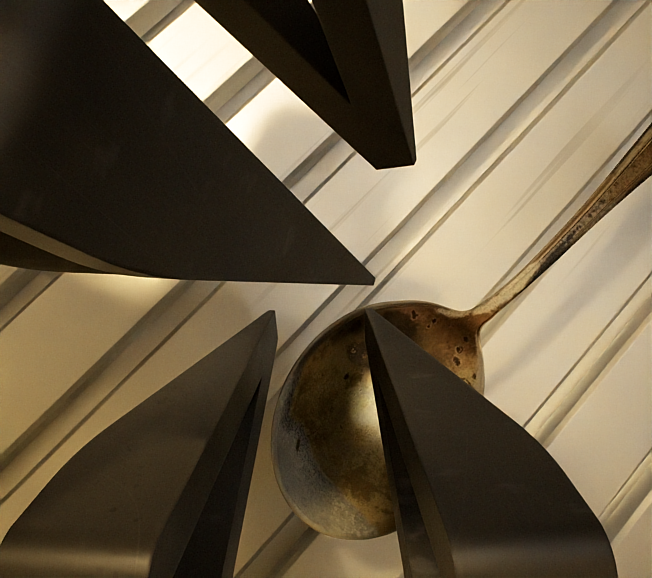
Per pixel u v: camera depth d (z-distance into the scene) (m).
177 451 0.086
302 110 0.195
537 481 0.078
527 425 0.201
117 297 0.180
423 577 0.101
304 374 0.134
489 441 0.086
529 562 0.067
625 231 0.203
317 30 0.102
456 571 0.067
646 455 0.193
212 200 0.061
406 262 0.192
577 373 0.206
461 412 0.094
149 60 0.050
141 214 0.052
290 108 0.195
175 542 0.077
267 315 0.134
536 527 0.070
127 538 0.070
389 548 0.179
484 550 0.068
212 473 0.092
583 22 0.212
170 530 0.074
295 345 0.196
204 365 0.111
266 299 0.185
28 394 0.173
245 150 0.065
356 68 0.097
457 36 0.219
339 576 0.176
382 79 0.097
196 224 0.059
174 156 0.055
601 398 0.193
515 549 0.068
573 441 0.190
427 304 0.147
